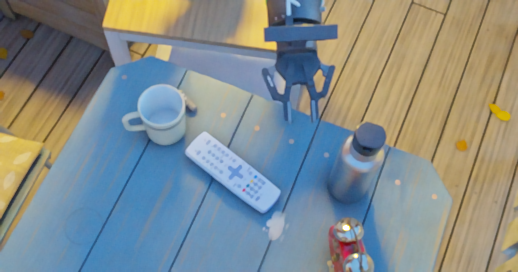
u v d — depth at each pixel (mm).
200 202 1111
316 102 1098
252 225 1096
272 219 1102
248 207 1110
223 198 1115
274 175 1138
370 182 1052
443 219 1115
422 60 2107
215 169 1114
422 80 2074
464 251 1832
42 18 2013
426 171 1153
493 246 1851
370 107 2023
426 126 2001
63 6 1876
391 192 1133
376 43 2128
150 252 1069
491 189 1918
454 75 2087
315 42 1106
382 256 1082
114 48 1406
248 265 1066
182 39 1335
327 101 2039
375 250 1086
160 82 1210
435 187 1141
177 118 1076
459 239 1847
